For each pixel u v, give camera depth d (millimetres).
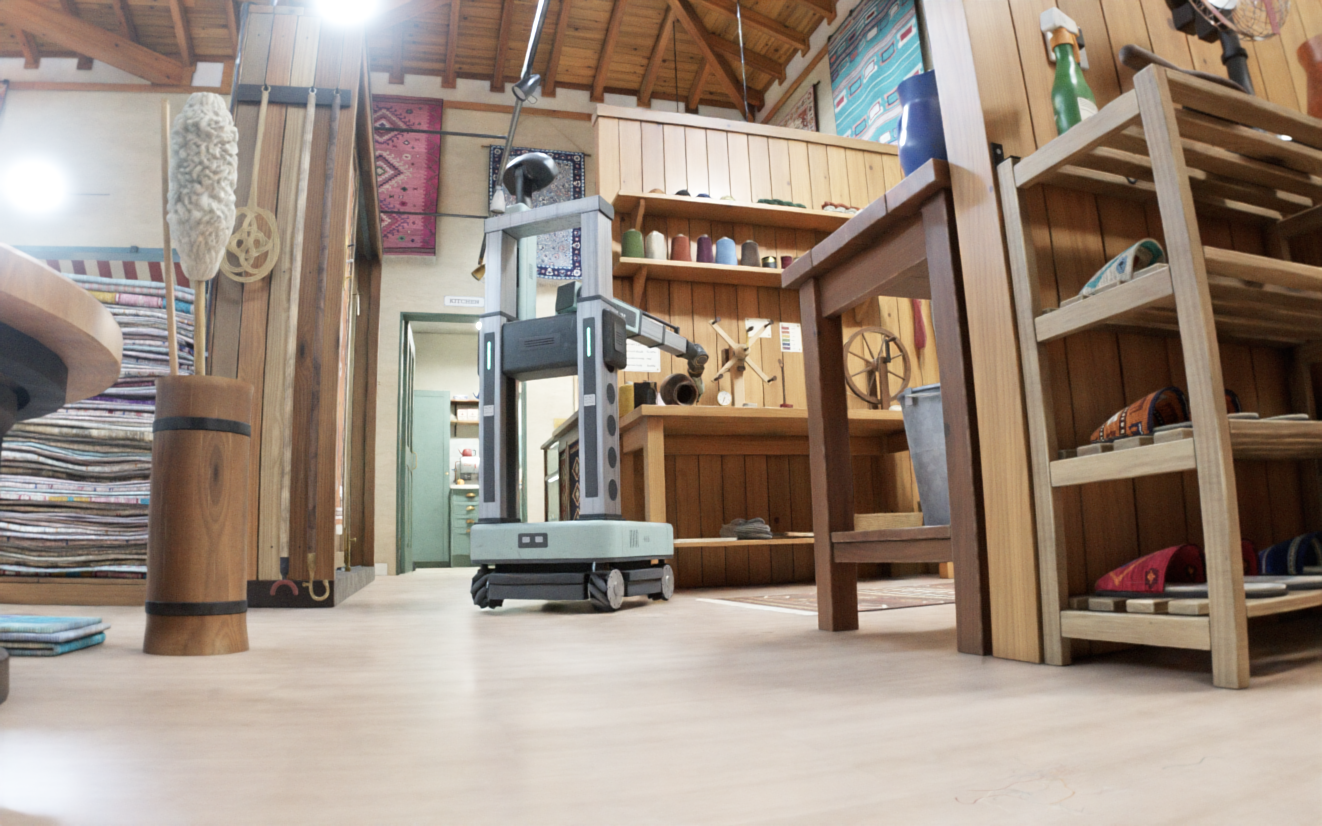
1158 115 862
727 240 3782
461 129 6950
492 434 2515
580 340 2444
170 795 541
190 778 589
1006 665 1058
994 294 1155
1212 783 485
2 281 653
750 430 3593
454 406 9709
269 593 2561
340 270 2792
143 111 6227
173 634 1318
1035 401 1077
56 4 5690
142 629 1741
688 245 3745
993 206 1154
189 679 1071
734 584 3674
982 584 1176
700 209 3801
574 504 4492
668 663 1259
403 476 6600
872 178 4243
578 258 6986
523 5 6473
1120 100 918
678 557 3626
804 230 4072
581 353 2437
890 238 1457
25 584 2374
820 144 4191
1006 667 1042
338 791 577
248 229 2674
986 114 1174
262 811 520
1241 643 760
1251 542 962
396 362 6489
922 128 1322
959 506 1227
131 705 865
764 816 515
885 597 2416
